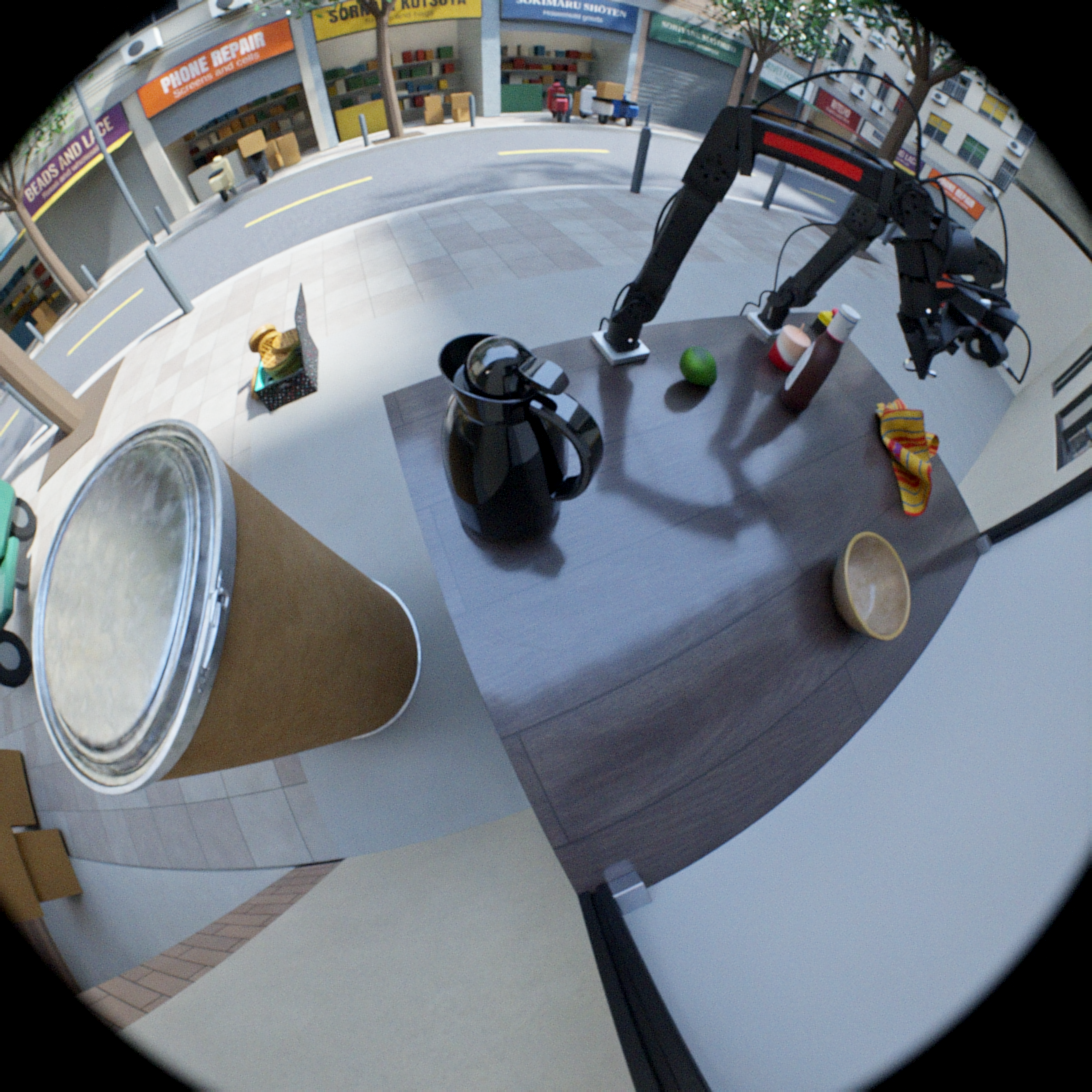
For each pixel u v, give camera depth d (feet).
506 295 6.069
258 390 4.524
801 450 1.887
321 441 4.769
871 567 1.528
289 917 1.515
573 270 6.510
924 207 0.483
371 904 1.752
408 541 4.236
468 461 1.109
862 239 1.195
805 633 1.481
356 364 5.357
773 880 0.756
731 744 1.305
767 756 1.274
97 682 0.811
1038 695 0.417
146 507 1.117
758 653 1.452
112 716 0.773
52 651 0.810
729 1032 0.259
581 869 1.114
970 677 0.870
